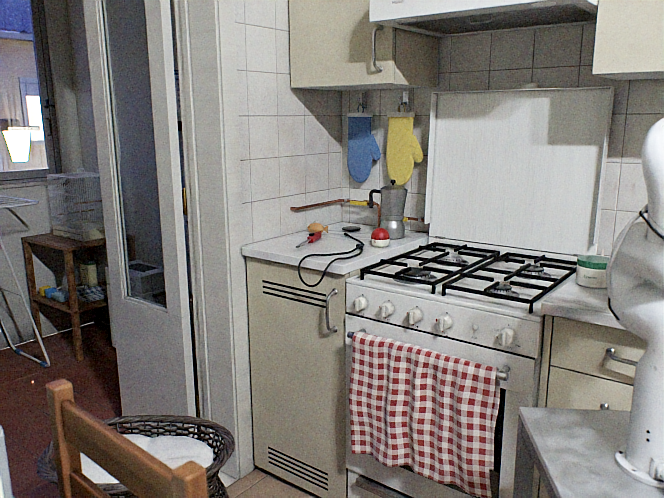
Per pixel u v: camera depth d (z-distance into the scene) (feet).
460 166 6.840
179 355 7.241
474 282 5.813
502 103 6.442
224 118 6.279
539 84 6.304
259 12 6.509
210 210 6.625
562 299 4.731
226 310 6.772
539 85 6.306
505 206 6.573
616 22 4.798
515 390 4.965
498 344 5.005
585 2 4.729
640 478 3.195
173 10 9.624
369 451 5.865
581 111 5.959
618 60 4.839
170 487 2.560
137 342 7.774
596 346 4.596
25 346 11.503
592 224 6.036
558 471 3.297
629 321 3.275
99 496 3.124
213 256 6.739
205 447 5.551
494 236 6.698
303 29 6.741
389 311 5.540
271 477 7.284
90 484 3.224
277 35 6.780
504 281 5.843
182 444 5.551
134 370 7.948
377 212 7.887
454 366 5.042
